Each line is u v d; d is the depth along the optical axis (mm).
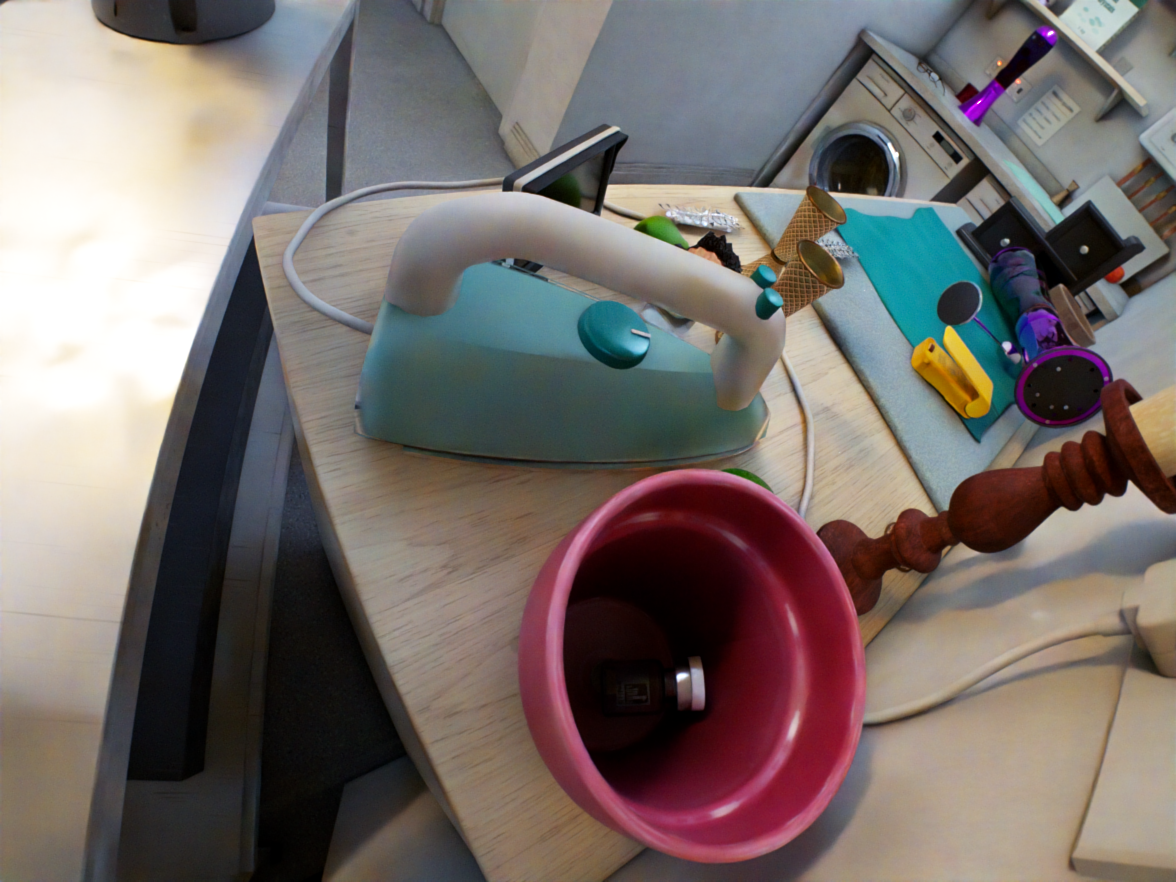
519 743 244
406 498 282
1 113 380
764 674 230
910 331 574
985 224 826
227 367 791
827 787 162
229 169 457
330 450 277
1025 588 278
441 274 228
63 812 213
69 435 302
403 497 282
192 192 429
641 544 242
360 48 1850
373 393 249
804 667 216
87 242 366
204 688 626
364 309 326
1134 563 217
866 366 497
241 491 806
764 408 347
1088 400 514
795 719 204
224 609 715
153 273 380
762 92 1800
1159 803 96
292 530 1008
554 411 279
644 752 243
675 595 273
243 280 871
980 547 266
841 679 195
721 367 297
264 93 523
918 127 1683
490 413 269
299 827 764
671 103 1674
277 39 578
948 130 1599
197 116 472
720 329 261
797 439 422
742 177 2265
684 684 236
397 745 897
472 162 1737
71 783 221
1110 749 122
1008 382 648
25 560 259
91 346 334
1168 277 1365
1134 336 823
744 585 242
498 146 1834
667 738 247
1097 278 704
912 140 1722
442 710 238
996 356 670
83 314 340
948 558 429
